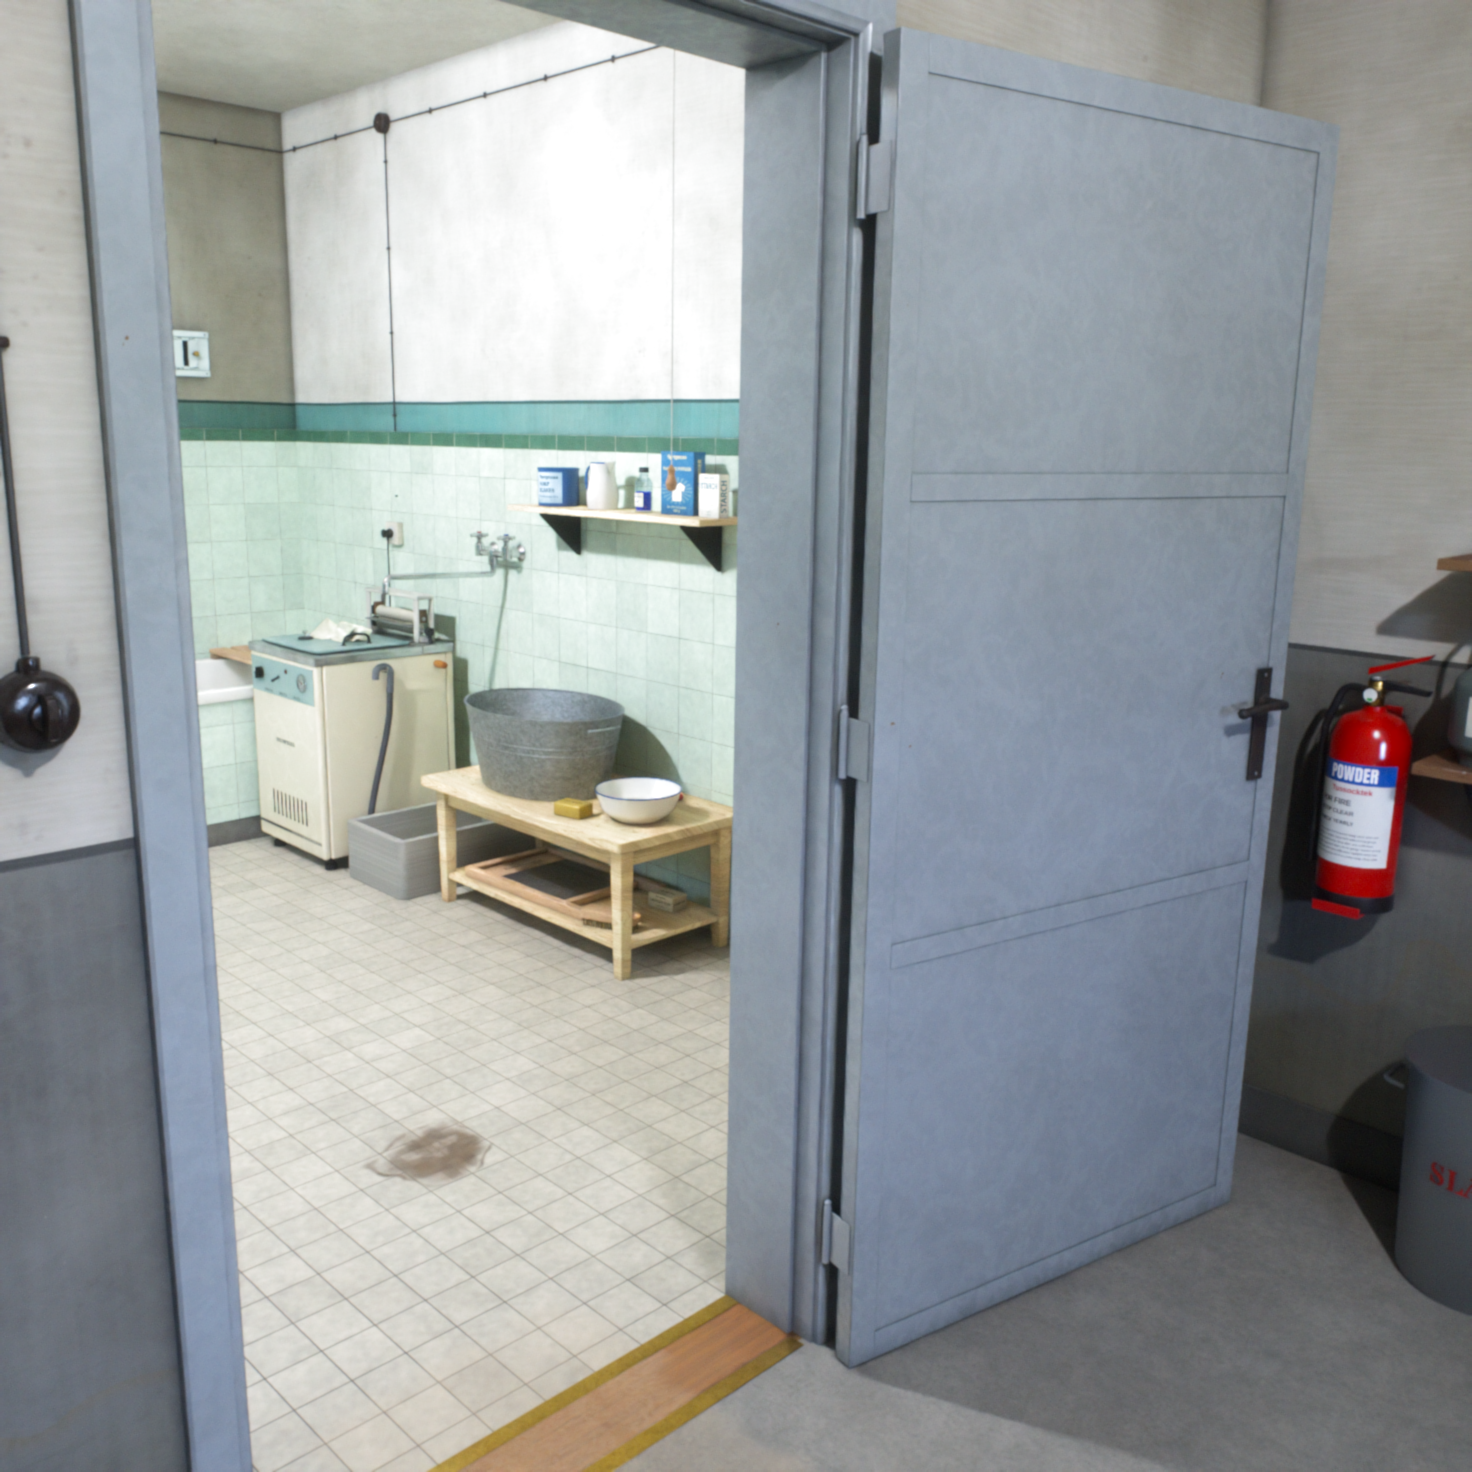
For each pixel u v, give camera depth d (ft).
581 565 14.548
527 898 13.688
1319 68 8.567
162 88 16.576
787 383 6.665
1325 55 8.531
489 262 15.004
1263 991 9.700
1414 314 8.373
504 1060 10.927
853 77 6.191
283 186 17.957
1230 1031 8.670
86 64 3.907
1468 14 7.937
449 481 16.114
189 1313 4.785
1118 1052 8.090
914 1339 7.572
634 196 13.203
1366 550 8.774
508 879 13.997
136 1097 4.580
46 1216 4.429
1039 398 6.768
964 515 6.646
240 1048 11.053
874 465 6.377
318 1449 6.722
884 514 6.365
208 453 17.815
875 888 6.777
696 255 12.714
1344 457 8.791
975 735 6.964
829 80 6.270
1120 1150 8.281
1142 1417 7.042
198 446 17.708
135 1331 4.714
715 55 6.342
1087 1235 8.263
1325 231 7.693
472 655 16.276
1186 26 8.086
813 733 6.915
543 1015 11.782
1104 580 7.264
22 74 3.848
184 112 16.925
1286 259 7.572
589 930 12.897
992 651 6.918
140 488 4.211
